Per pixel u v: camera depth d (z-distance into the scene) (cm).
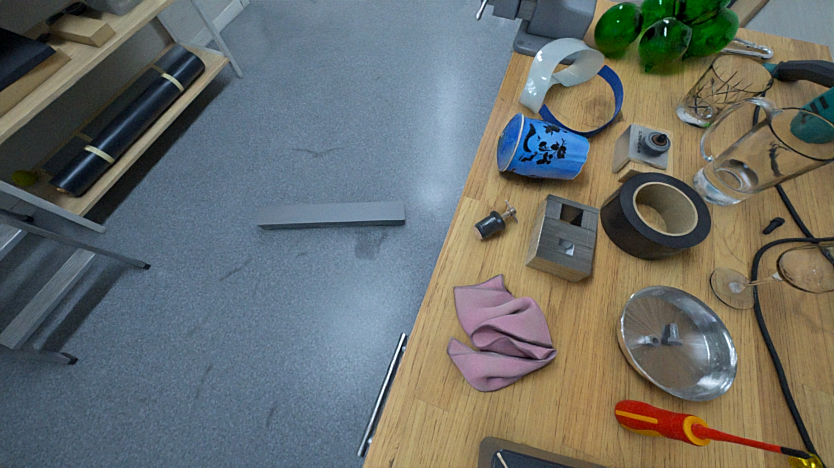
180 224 143.5
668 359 35.4
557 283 40.4
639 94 55.3
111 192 150.8
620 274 41.0
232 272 133.7
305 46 197.9
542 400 34.7
